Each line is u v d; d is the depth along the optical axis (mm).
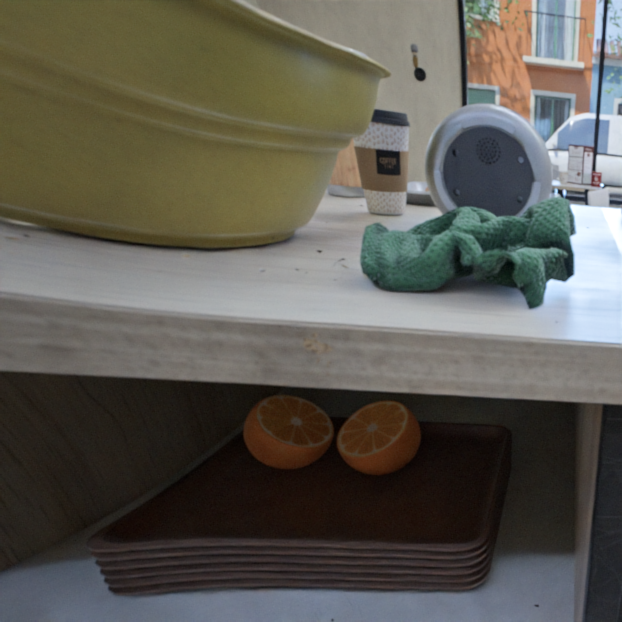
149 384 681
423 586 558
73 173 305
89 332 248
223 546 547
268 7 4077
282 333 252
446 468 692
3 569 596
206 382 771
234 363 257
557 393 275
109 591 538
